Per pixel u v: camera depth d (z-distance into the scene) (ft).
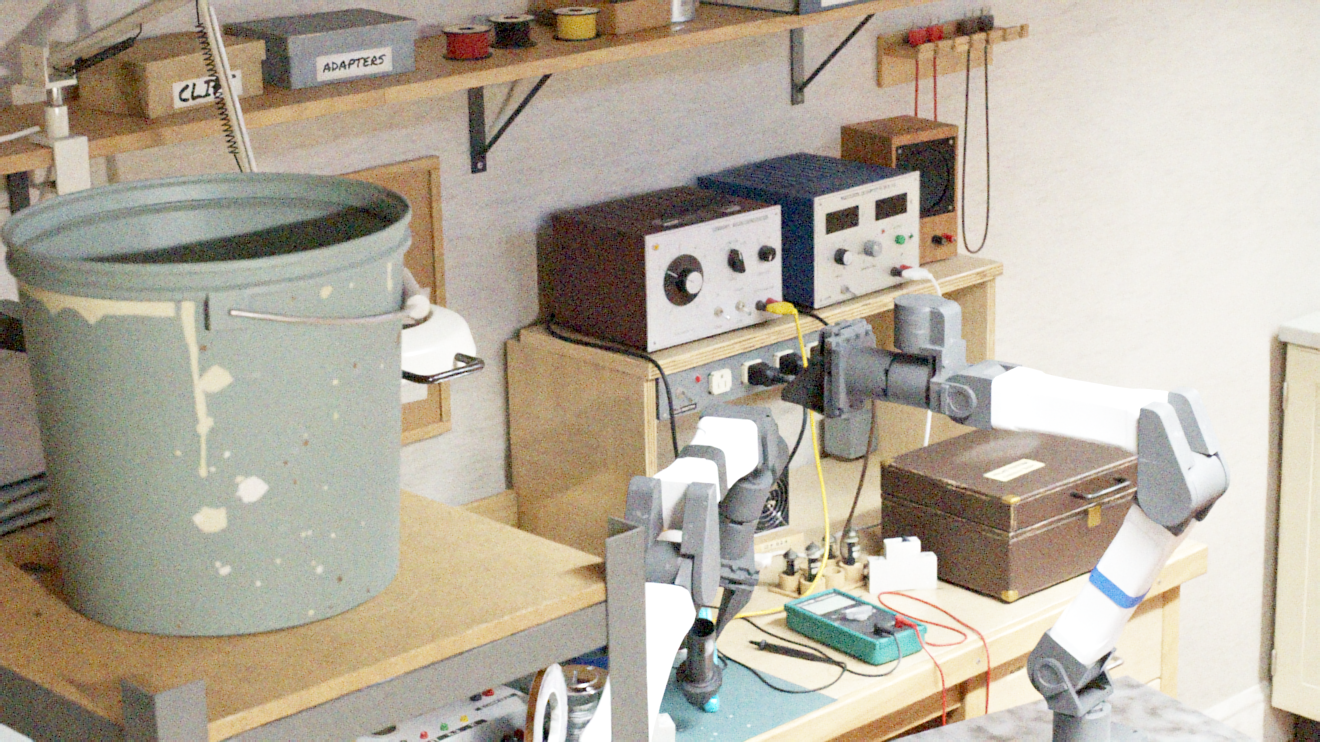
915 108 13.363
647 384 11.285
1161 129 15.108
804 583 11.625
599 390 11.491
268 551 5.391
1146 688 10.327
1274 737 17.077
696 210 11.492
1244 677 16.794
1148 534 9.180
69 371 5.326
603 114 12.123
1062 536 11.675
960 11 13.711
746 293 11.632
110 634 5.462
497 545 5.914
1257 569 16.666
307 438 5.359
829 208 11.862
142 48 9.943
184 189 5.917
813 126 13.105
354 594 5.551
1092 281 14.922
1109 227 14.939
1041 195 14.459
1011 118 14.159
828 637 11.113
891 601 11.623
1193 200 15.453
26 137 9.428
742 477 9.846
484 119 11.615
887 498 11.958
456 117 11.530
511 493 12.017
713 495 9.104
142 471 5.321
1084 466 11.800
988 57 13.862
